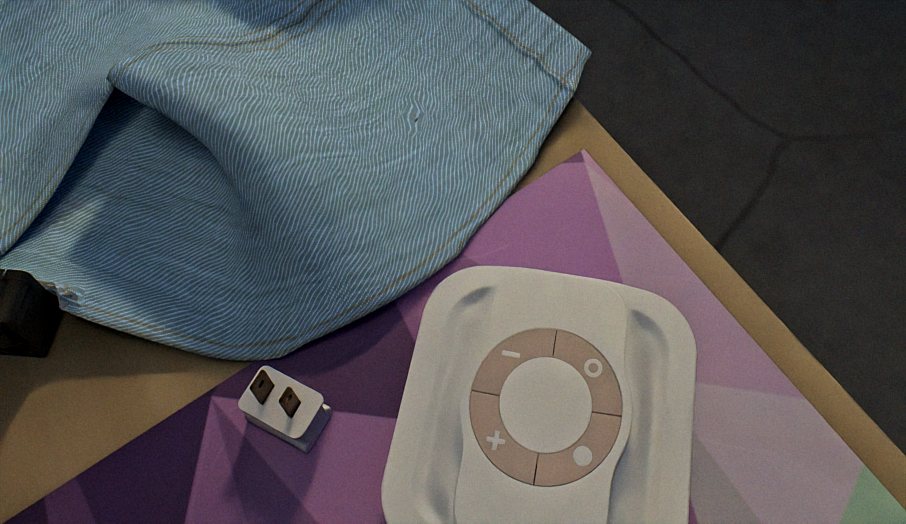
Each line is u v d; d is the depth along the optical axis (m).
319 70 0.472
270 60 0.469
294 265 0.385
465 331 0.381
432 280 0.405
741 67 1.589
